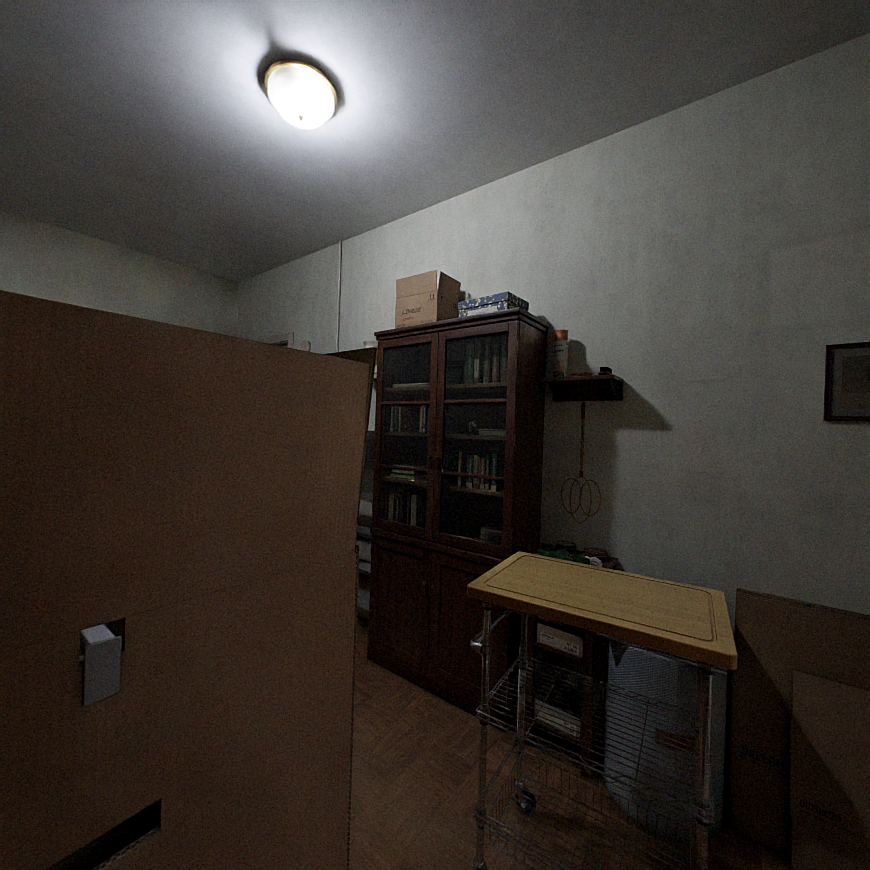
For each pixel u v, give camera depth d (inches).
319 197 100.56
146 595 15.16
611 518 75.28
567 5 53.65
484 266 93.00
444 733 72.19
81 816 13.84
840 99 57.60
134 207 108.05
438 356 83.44
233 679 17.88
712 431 66.06
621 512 74.24
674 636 36.32
